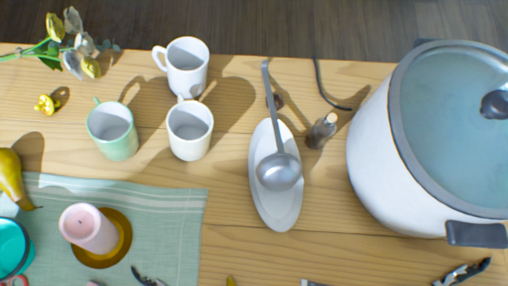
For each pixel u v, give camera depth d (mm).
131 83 758
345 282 618
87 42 693
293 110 732
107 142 608
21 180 656
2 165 634
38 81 762
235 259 632
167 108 737
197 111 658
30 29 1746
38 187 679
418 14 1756
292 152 691
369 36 1714
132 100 744
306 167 690
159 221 656
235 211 662
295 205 654
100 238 537
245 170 689
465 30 1720
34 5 1797
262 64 763
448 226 502
